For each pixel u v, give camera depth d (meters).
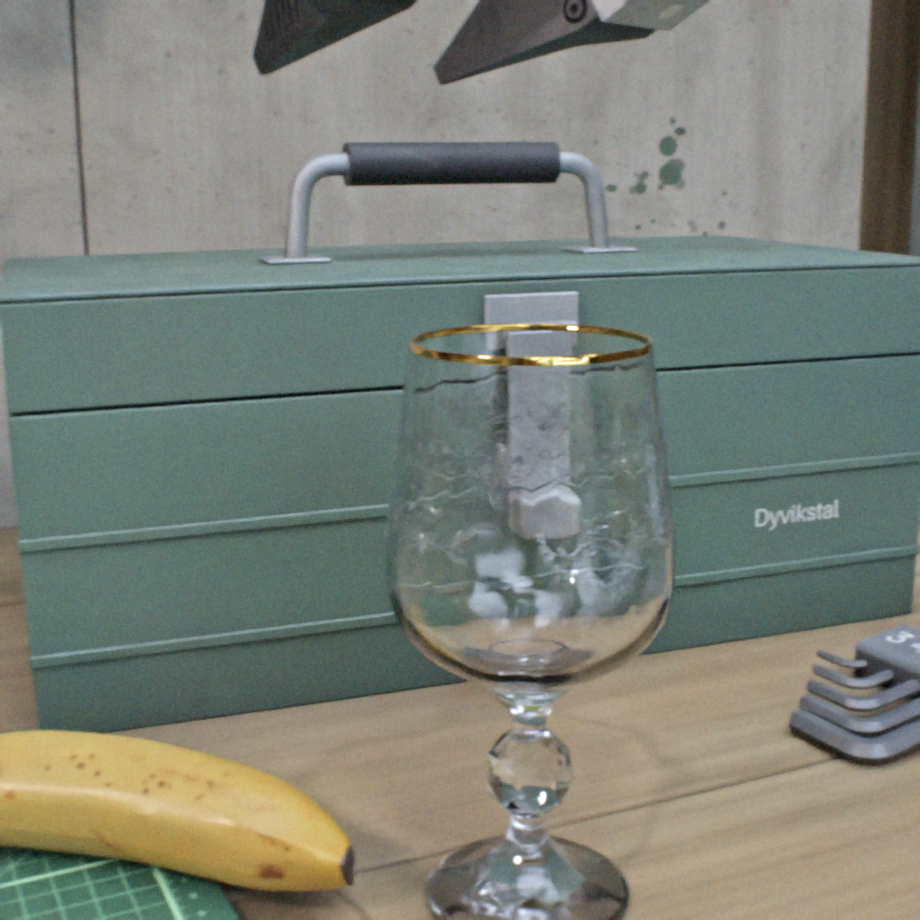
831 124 0.933
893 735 0.451
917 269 0.556
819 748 0.462
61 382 0.446
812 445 0.557
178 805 0.357
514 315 0.494
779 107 0.912
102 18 0.719
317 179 0.552
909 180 1.073
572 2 0.355
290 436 0.478
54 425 0.448
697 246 0.640
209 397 0.465
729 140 0.901
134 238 0.752
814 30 0.910
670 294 0.518
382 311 0.479
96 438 0.454
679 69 0.873
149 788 0.362
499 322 0.493
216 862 0.354
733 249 0.618
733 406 0.539
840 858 0.388
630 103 0.864
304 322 0.470
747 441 0.545
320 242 0.798
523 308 0.495
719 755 0.458
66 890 0.368
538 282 0.498
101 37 0.721
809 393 0.551
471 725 0.485
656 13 0.361
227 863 0.352
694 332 0.525
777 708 0.497
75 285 0.465
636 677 0.529
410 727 0.484
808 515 0.565
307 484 0.484
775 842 0.398
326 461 0.485
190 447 0.466
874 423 0.566
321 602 0.497
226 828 0.350
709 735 0.474
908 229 1.084
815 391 0.552
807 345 0.545
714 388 0.534
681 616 0.554
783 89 0.910
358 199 0.802
